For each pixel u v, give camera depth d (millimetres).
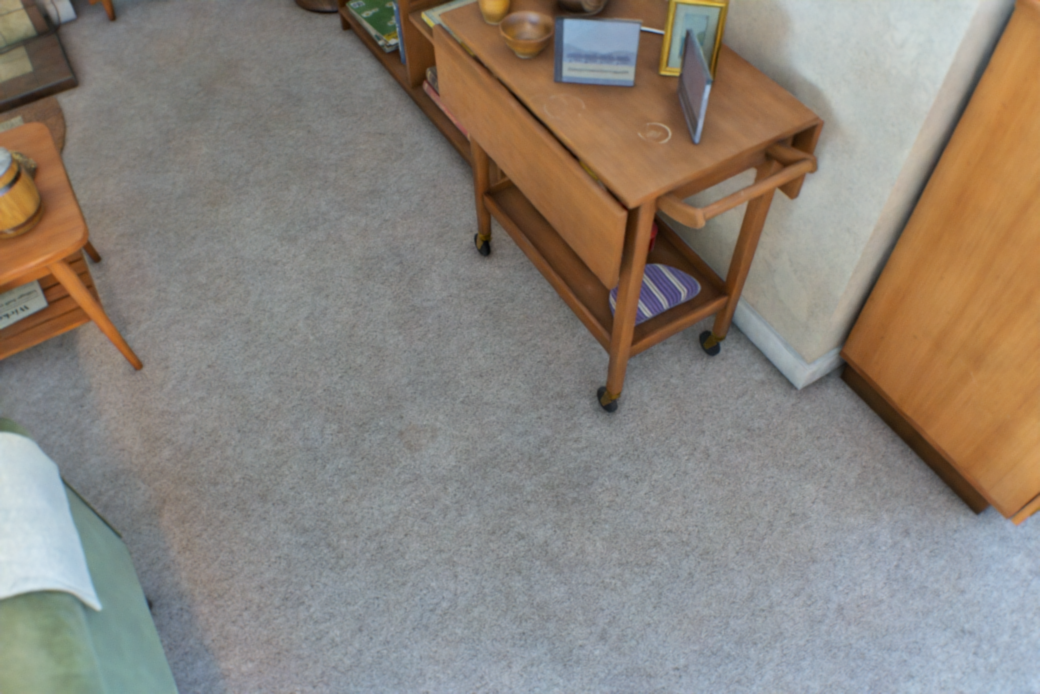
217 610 1566
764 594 1575
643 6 1545
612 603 1569
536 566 1615
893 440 1774
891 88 1279
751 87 1392
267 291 2046
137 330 1977
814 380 1858
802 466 1740
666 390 1859
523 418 1818
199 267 2097
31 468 1107
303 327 1976
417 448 1776
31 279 1595
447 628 1544
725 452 1762
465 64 1490
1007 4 1131
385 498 1706
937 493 1697
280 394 1862
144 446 1784
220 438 1794
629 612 1558
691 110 1299
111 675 1048
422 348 1936
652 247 1806
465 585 1593
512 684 1481
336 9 2781
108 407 1845
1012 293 1333
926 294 1503
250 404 1847
